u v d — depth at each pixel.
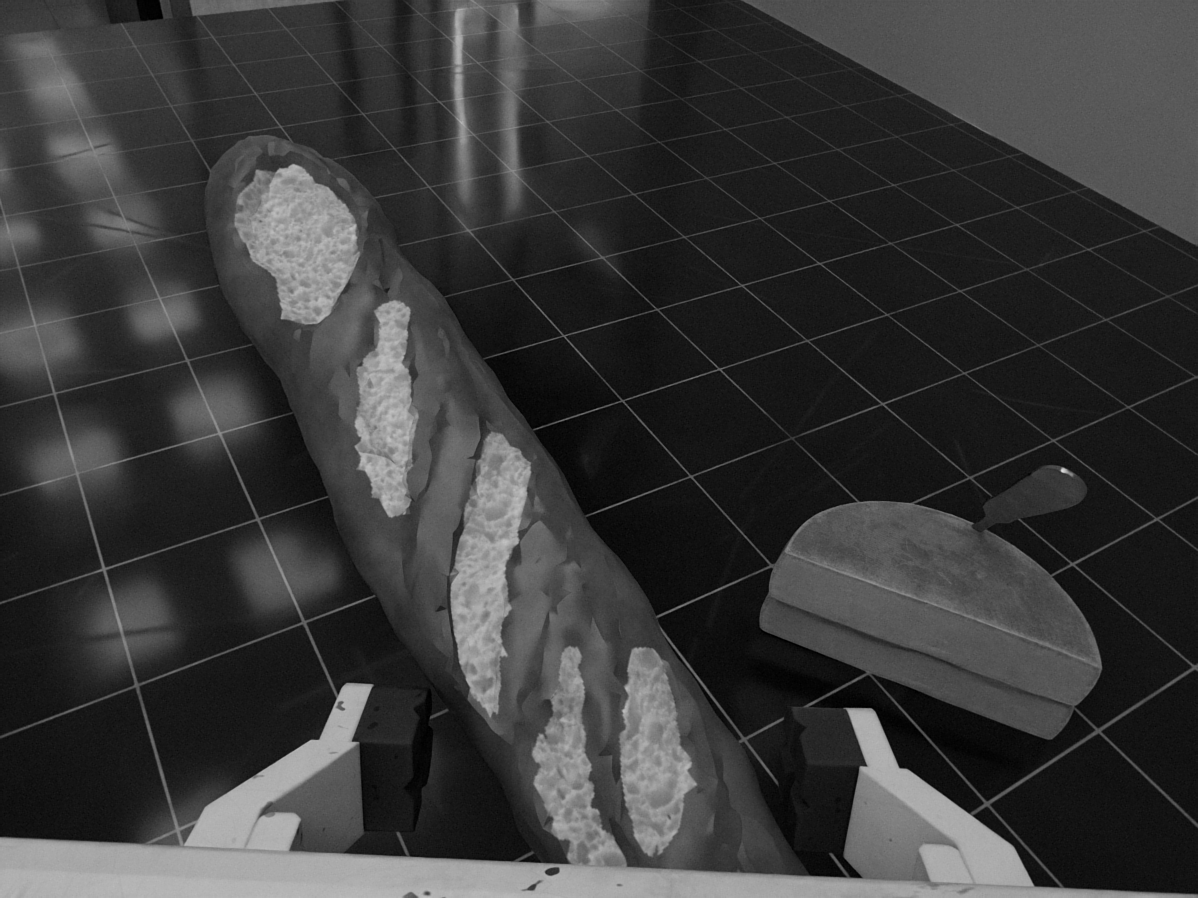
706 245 0.730
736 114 0.915
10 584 0.450
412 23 1.028
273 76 0.899
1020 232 0.783
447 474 0.170
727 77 0.982
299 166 0.205
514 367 0.601
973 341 0.661
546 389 0.587
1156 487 0.563
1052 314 0.694
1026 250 0.761
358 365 0.180
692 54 1.022
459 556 0.166
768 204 0.786
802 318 0.666
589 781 0.152
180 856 0.115
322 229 0.197
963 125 0.936
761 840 0.152
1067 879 0.383
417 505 0.168
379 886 0.112
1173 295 0.727
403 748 0.150
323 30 0.994
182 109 0.834
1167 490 0.562
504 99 0.900
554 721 0.155
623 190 0.785
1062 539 0.525
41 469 0.506
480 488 0.171
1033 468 0.567
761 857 0.150
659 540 0.502
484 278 0.673
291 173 0.204
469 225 0.725
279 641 0.438
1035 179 0.859
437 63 0.952
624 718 0.156
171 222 0.696
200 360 0.583
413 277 0.192
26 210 0.694
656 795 0.151
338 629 0.446
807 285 0.698
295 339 0.184
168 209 0.709
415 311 0.186
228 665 0.427
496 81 0.930
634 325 0.645
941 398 0.611
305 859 0.116
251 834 0.129
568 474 0.534
